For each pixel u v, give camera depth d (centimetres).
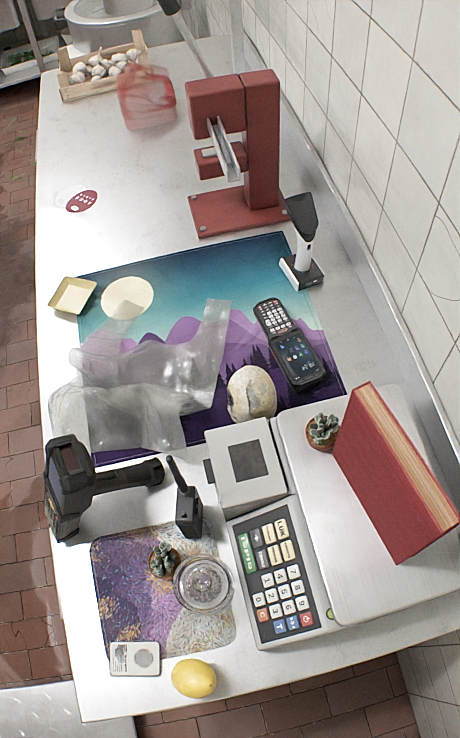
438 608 77.3
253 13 135.2
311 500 75.1
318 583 71.3
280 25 115.6
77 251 116.5
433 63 60.1
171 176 126.9
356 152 95.4
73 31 194.2
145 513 87.5
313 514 74.1
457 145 61.5
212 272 111.0
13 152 272.8
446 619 76.3
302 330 103.1
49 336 105.6
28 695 137.7
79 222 121.0
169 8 77.1
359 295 106.6
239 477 78.5
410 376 93.5
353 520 73.4
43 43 298.8
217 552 83.6
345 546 71.7
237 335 103.2
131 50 152.3
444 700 109.7
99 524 86.8
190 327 104.6
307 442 79.4
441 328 80.6
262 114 95.2
